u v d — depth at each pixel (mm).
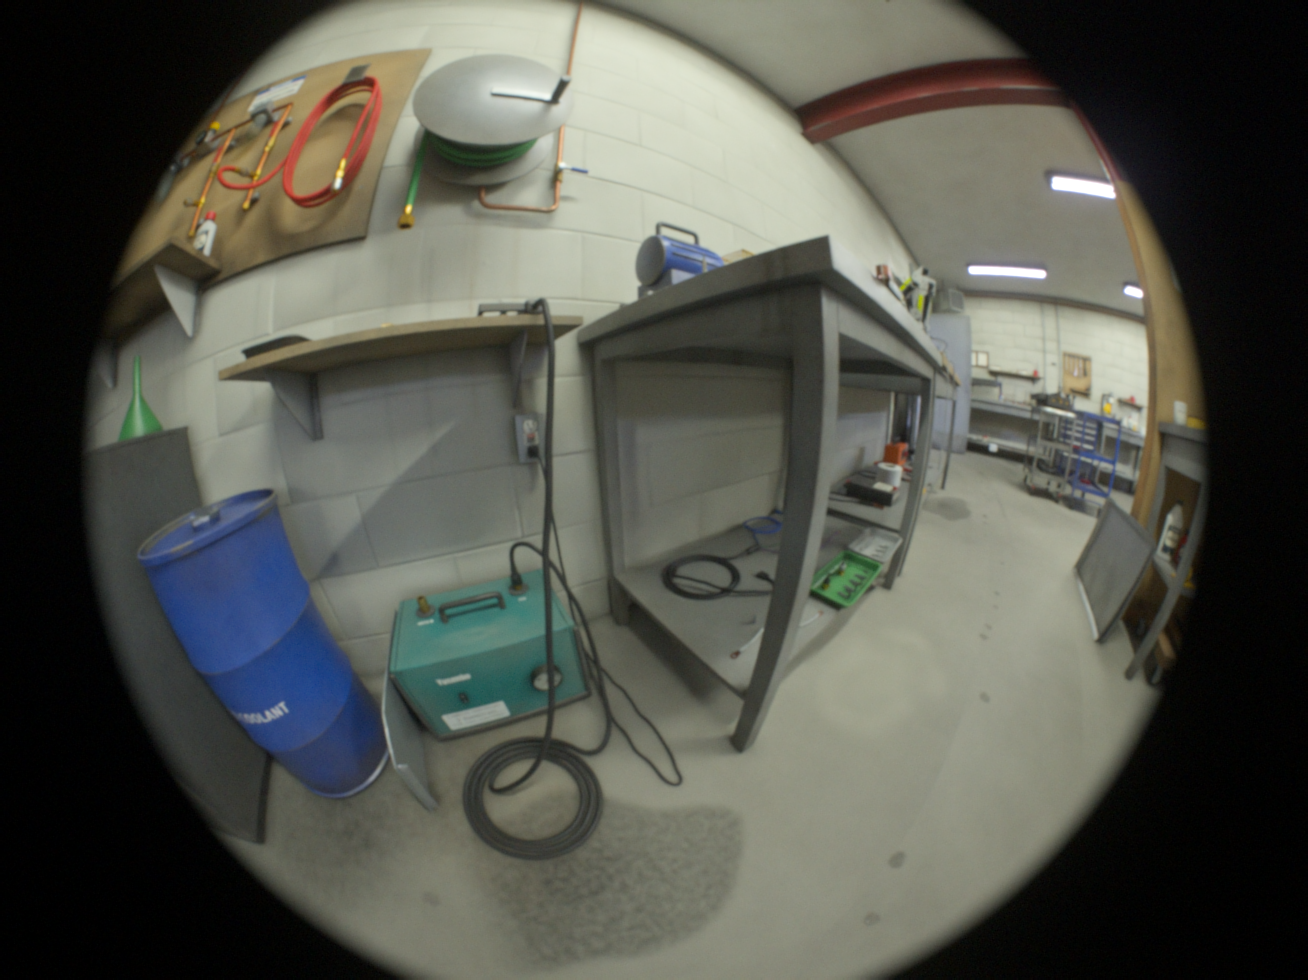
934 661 557
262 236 208
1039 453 2213
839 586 733
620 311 551
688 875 223
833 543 968
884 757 362
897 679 555
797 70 633
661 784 425
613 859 259
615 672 743
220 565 149
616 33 423
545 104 356
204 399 219
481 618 580
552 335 421
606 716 584
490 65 243
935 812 172
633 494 948
